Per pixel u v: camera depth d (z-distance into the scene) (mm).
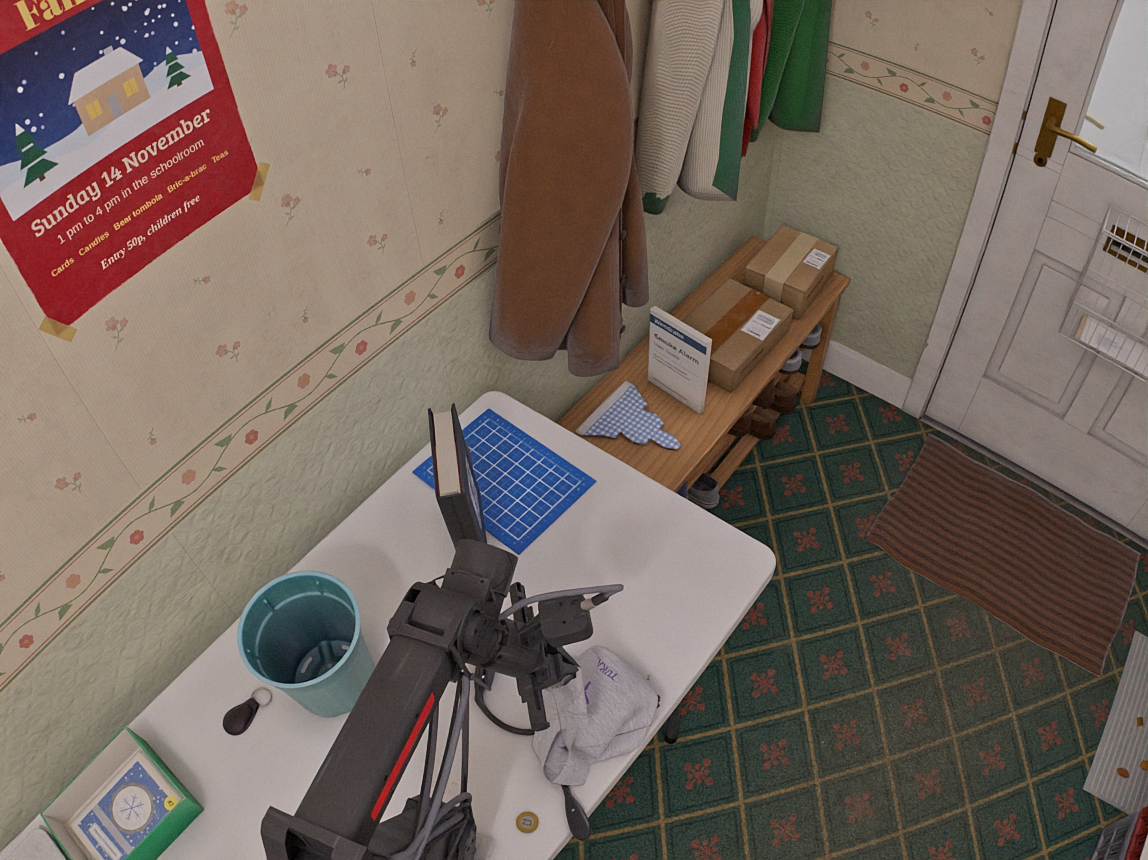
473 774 986
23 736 908
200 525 1051
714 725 1747
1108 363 1729
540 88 1029
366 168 997
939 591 1921
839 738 1703
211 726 1029
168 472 962
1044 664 1762
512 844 926
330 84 880
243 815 947
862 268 2091
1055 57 1358
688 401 1725
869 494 2123
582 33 973
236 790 970
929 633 1850
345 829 542
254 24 752
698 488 2050
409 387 1297
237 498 1090
